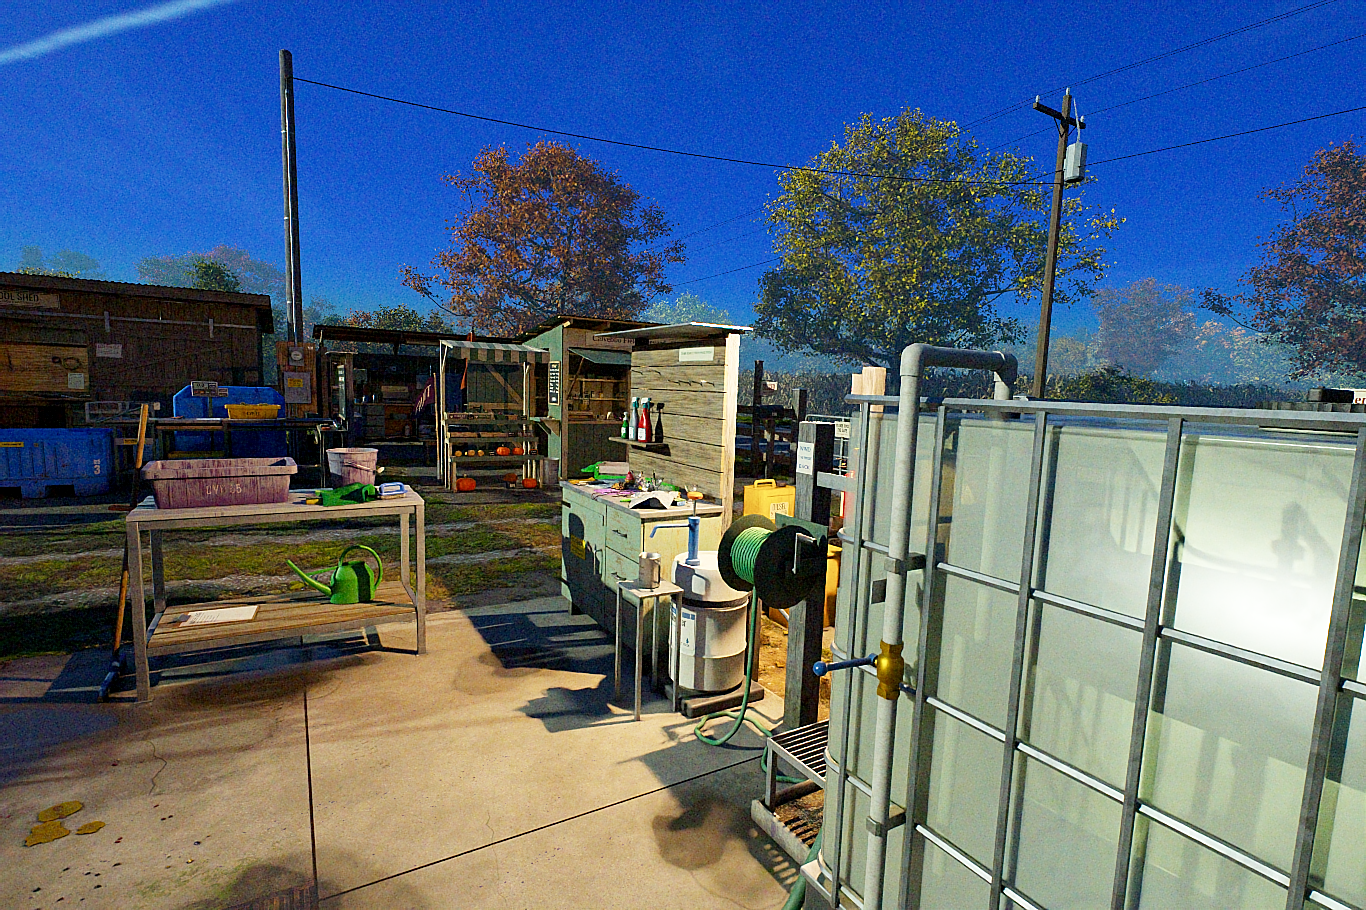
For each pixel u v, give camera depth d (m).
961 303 23.806
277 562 5.149
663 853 2.100
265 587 4.546
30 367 11.764
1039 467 0.914
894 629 1.086
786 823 2.222
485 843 2.118
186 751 2.568
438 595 4.521
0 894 1.845
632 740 2.764
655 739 2.779
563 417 10.109
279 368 10.561
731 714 2.988
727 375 3.425
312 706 2.951
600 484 4.064
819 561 2.668
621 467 5.685
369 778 2.438
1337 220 24.034
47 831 2.095
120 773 2.414
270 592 4.450
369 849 2.072
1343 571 0.650
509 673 3.354
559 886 1.948
